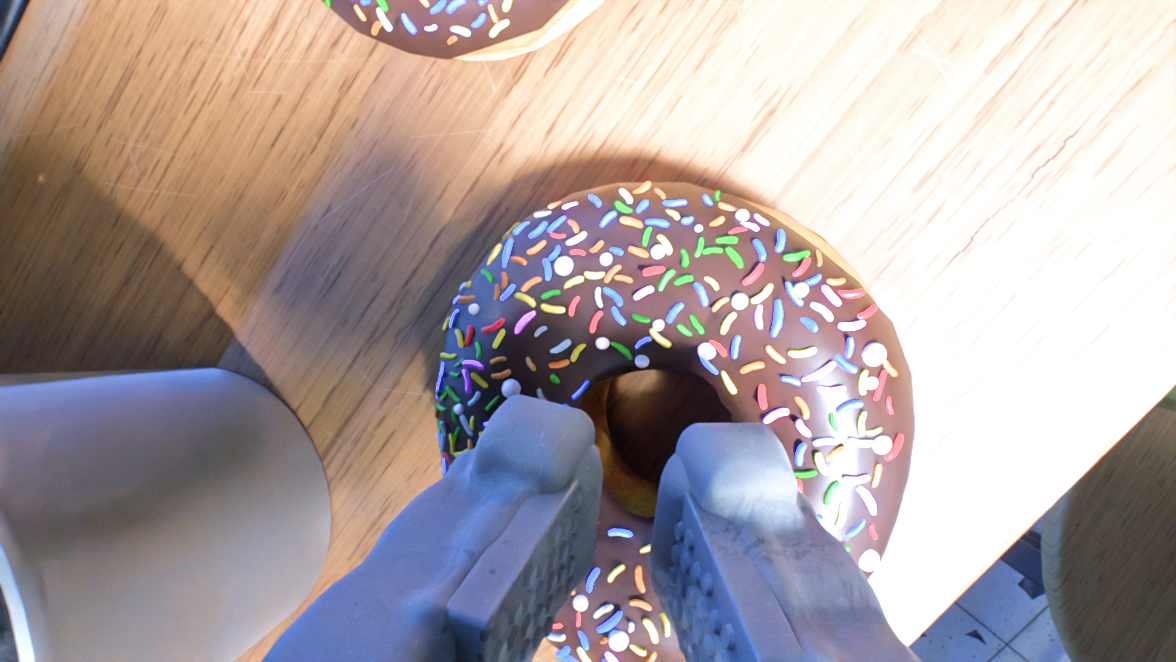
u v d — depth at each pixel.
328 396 0.200
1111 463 0.425
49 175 0.221
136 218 0.213
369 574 0.082
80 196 0.218
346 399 0.199
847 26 0.159
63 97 0.217
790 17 0.162
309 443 0.200
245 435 0.179
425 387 0.192
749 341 0.125
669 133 0.170
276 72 0.197
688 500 0.098
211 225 0.207
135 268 0.215
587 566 0.109
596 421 0.158
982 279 0.155
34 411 0.138
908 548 0.163
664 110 0.170
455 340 0.142
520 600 0.084
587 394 0.154
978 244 0.155
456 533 0.089
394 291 0.193
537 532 0.089
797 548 0.092
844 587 0.086
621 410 0.178
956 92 0.154
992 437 0.157
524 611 0.086
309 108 0.195
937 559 0.161
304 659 0.071
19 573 0.114
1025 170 0.152
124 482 0.140
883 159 0.159
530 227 0.142
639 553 0.134
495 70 0.181
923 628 0.164
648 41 0.170
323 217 0.197
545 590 0.092
